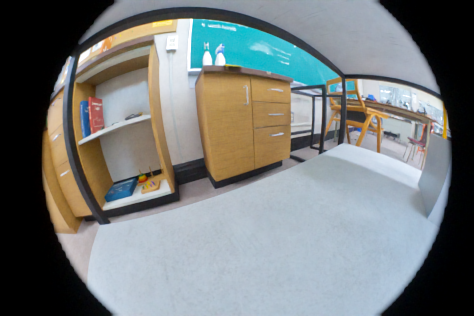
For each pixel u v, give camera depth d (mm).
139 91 498
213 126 567
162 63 515
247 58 782
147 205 546
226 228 237
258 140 729
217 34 594
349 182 338
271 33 287
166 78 572
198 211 286
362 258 105
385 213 166
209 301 90
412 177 217
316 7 117
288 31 287
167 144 713
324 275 111
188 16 151
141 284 78
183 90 660
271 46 835
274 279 127
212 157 611
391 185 248
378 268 63
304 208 273
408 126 1241
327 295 74
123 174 568
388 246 87
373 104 953
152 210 547
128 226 196
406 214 112
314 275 117
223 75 507
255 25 242
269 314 70
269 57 868
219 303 89
